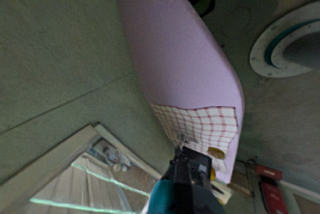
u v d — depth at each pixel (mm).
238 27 582
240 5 514
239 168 1394
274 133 880
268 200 1033
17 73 147
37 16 164
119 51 325
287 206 1025
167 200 59
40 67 171
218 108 191
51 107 184
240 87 143
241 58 680
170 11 130
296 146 822
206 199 61
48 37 179
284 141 866
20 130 149
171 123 375
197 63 158
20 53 149
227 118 193
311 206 947
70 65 211
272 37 495
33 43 162
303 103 611
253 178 1383
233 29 603
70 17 208
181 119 307
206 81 170
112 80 304
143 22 166
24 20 151
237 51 668
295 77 560
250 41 590
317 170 833
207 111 216
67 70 207
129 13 169
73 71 217
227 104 173
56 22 188
